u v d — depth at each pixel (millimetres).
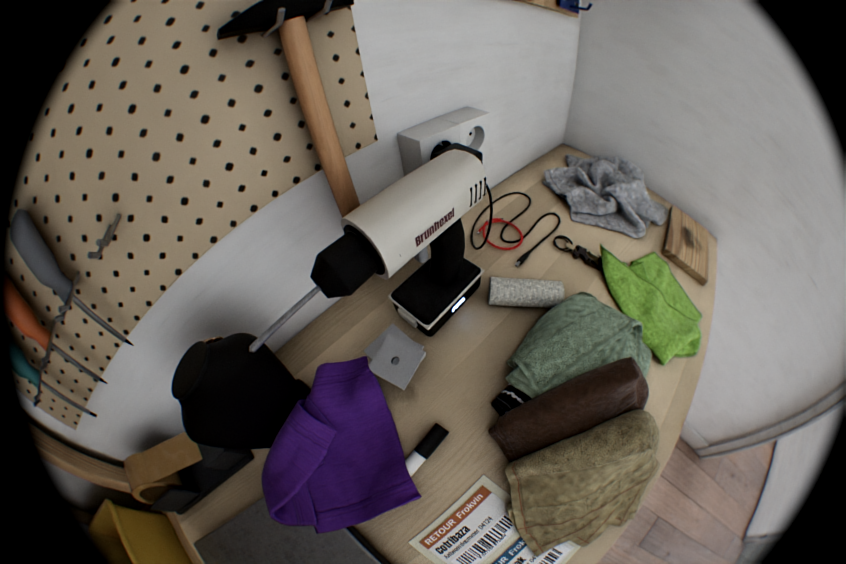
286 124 183
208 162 150
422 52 230
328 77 180
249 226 225
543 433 226
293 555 158
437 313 316
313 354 341
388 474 235
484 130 331
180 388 138
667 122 369
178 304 195
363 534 204
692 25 144
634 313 320
